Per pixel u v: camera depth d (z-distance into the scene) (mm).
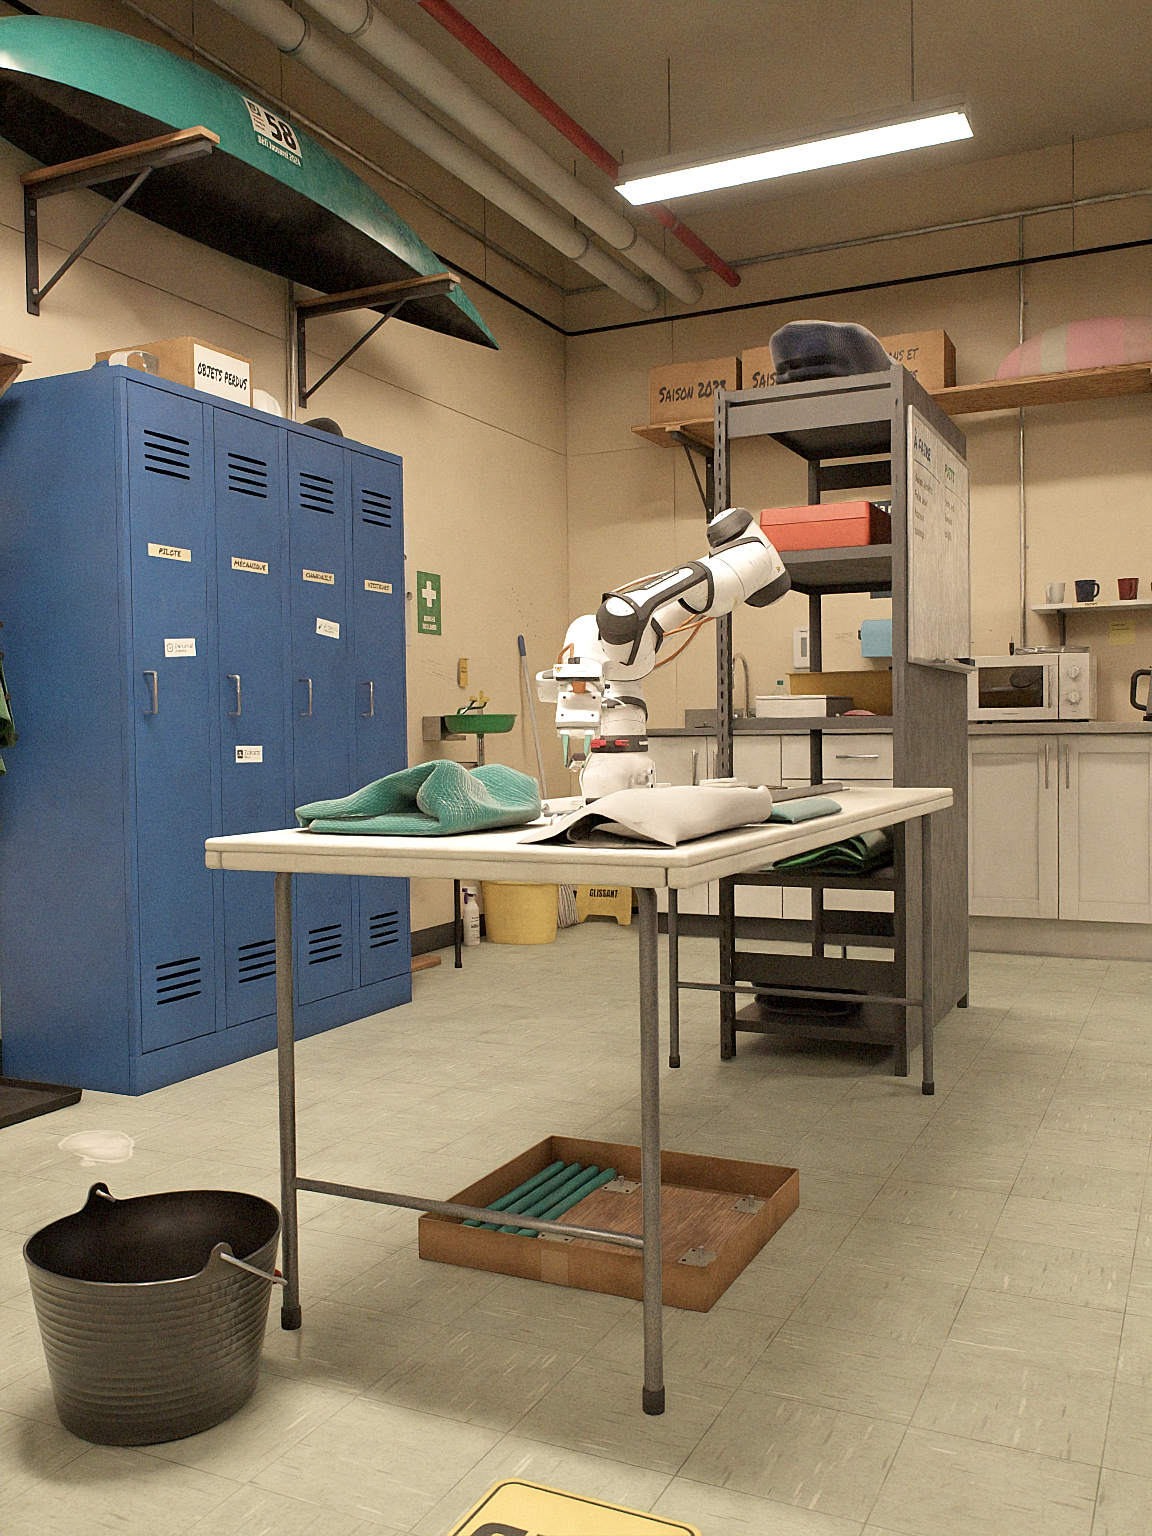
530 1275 2136
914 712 3431
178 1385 1641
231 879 3568
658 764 5680
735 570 2595
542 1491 1539
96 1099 3239
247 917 3627
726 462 3545
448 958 5204
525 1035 3863
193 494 3434
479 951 5361
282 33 3767
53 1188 2602
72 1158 2786
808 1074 3385
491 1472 1582
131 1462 1614
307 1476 1578
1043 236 5503
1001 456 5604
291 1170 1964
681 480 6240
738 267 6084
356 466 4085
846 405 3379
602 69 4790
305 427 3856
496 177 4842
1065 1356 1854
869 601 5869
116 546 3228
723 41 4607
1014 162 5543
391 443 5119
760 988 3364
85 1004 3323
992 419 5615
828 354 3447
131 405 3237
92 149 3612
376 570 4183
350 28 3729
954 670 3869
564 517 6479
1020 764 5055
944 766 3811
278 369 4501
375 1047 3739
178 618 3385
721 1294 2063
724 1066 3477
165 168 3855
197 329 4143
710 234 6138
